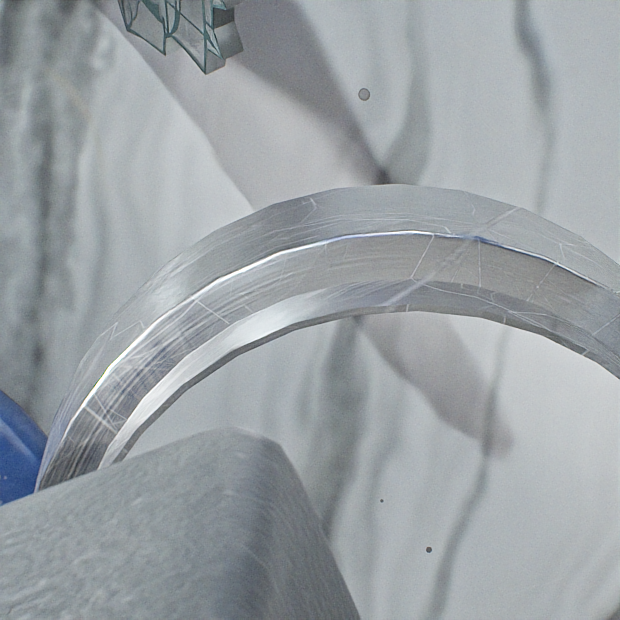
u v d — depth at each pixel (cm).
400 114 35.3
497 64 35.5
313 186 35.0
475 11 35.6
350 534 34.2
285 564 5.1
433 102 35.3
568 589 34.2
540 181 35.2
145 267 34.7
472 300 16.3
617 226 35.1
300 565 5.3
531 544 34.3
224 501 5.2
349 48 35.4
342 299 16.4
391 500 34.3
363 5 35.5
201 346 17.4
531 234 19.0
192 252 20.8
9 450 32.1
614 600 34.2
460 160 35.2
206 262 19.2
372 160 35.1
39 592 5.0
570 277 17.5
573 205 35.2
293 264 17.5
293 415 34.4
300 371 34.6
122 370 17.6
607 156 35.3
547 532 34.4
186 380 15.8
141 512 5.3
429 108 35.3
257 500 5.3
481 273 17.5
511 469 34.5
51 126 35.0
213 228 34.8
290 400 34.5
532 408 34.6
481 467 34.5
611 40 35.6
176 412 34.4
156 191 34.9
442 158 35.2
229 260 18.5
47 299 34.5
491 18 35.6
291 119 35.2
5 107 35.0
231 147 35.0
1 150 34.9
